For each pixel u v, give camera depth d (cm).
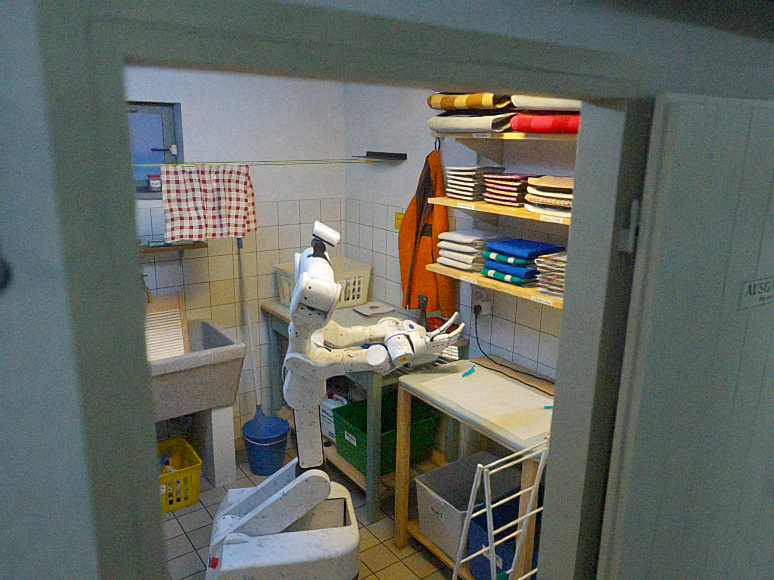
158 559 78.5
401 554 281.2
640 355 127.8
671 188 118.4
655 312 124.8
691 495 150.7
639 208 121.2
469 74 92.1
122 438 72.4
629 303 133.0
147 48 65.0
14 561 68.3
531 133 220.2
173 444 336.2
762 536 180.0
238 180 285.6
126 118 65.2
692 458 146.8
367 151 364.5
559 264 222.8
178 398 300.8
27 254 62.7
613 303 128.9
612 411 137.9
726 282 137.1
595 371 130.7
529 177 241.9
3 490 66.1
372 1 80.0
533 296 229.4
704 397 143.3
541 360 274.9
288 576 223.1
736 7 133.2
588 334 130.9
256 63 72.3
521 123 213.8
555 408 141.2
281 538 232.9
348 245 397.3
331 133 378.1
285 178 366.1
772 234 143.5
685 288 128.8
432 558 278.9
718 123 122.0
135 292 69.6
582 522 140.5
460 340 310.5
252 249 363.2
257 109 346.6
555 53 102.2
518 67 97.9
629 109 117.6
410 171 334.3
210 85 328.3
